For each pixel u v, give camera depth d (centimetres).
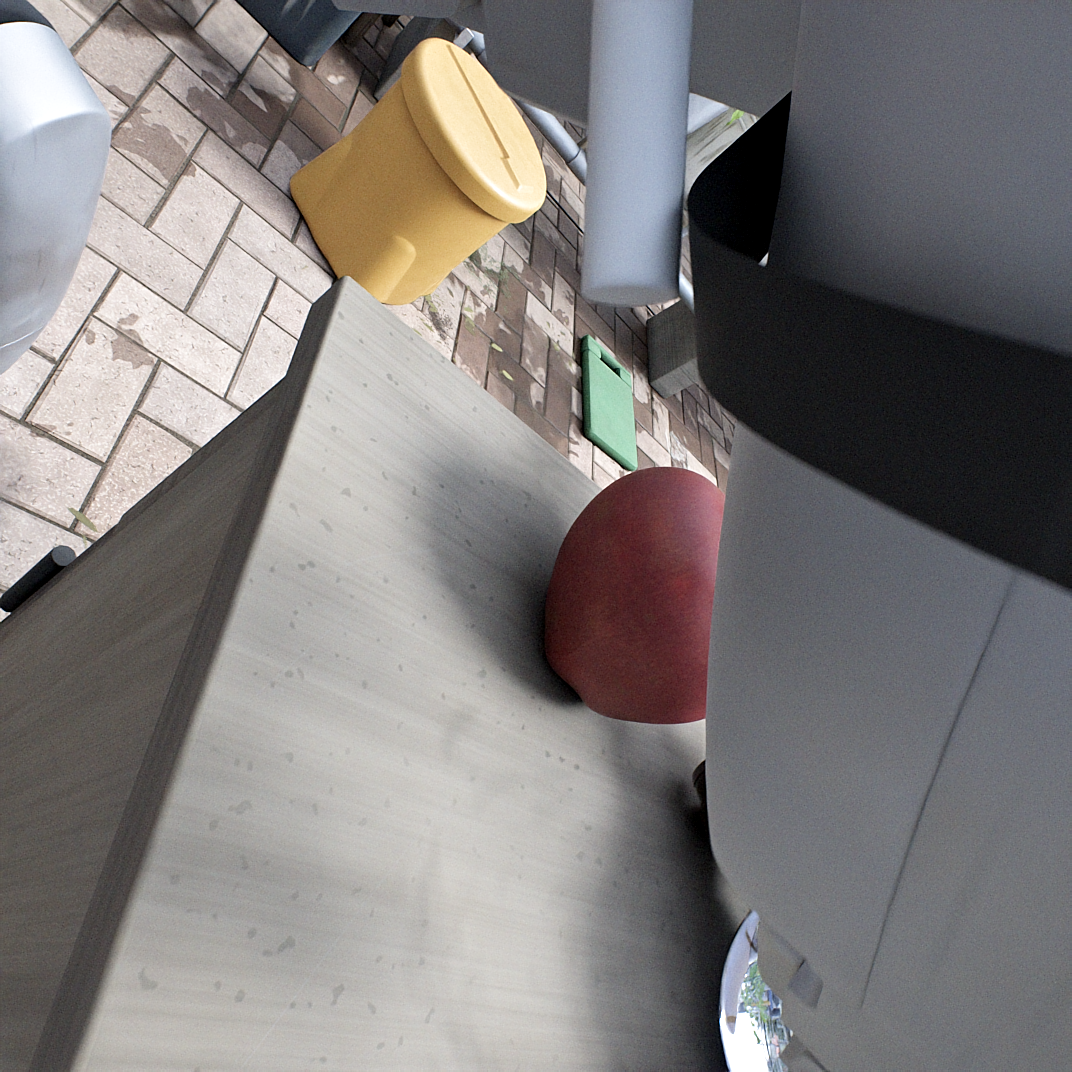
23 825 18.3
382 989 13.7
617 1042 17.8
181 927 11.5
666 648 17.5
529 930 16.9
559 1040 16.4
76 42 123.8
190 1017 11.2
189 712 13.0
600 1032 17.5
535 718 19.6
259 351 130.1
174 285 121.1
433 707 17.0
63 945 13.4
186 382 116.5
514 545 21.6
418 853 15.3
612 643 18.0
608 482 212.4
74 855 15.1
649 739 23.5
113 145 121.8
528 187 142.2
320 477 16.9
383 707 16.0
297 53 166.9
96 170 38.1
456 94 134.4
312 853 13.6
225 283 129.6
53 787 18.1
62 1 124.6
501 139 140.2
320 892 13.4
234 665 13.7
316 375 17.9
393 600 17.3
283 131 156.6
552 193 255.6
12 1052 12.8
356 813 14.6
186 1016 11.1
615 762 21.7
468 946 15.5
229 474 20.7
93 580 26.1
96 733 17.8
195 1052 11.1
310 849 13.6
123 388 107.9
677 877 22.0
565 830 19.0
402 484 18.9
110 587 23.9
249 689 13.8
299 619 15.1
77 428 100.6
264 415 21.1
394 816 15.2
